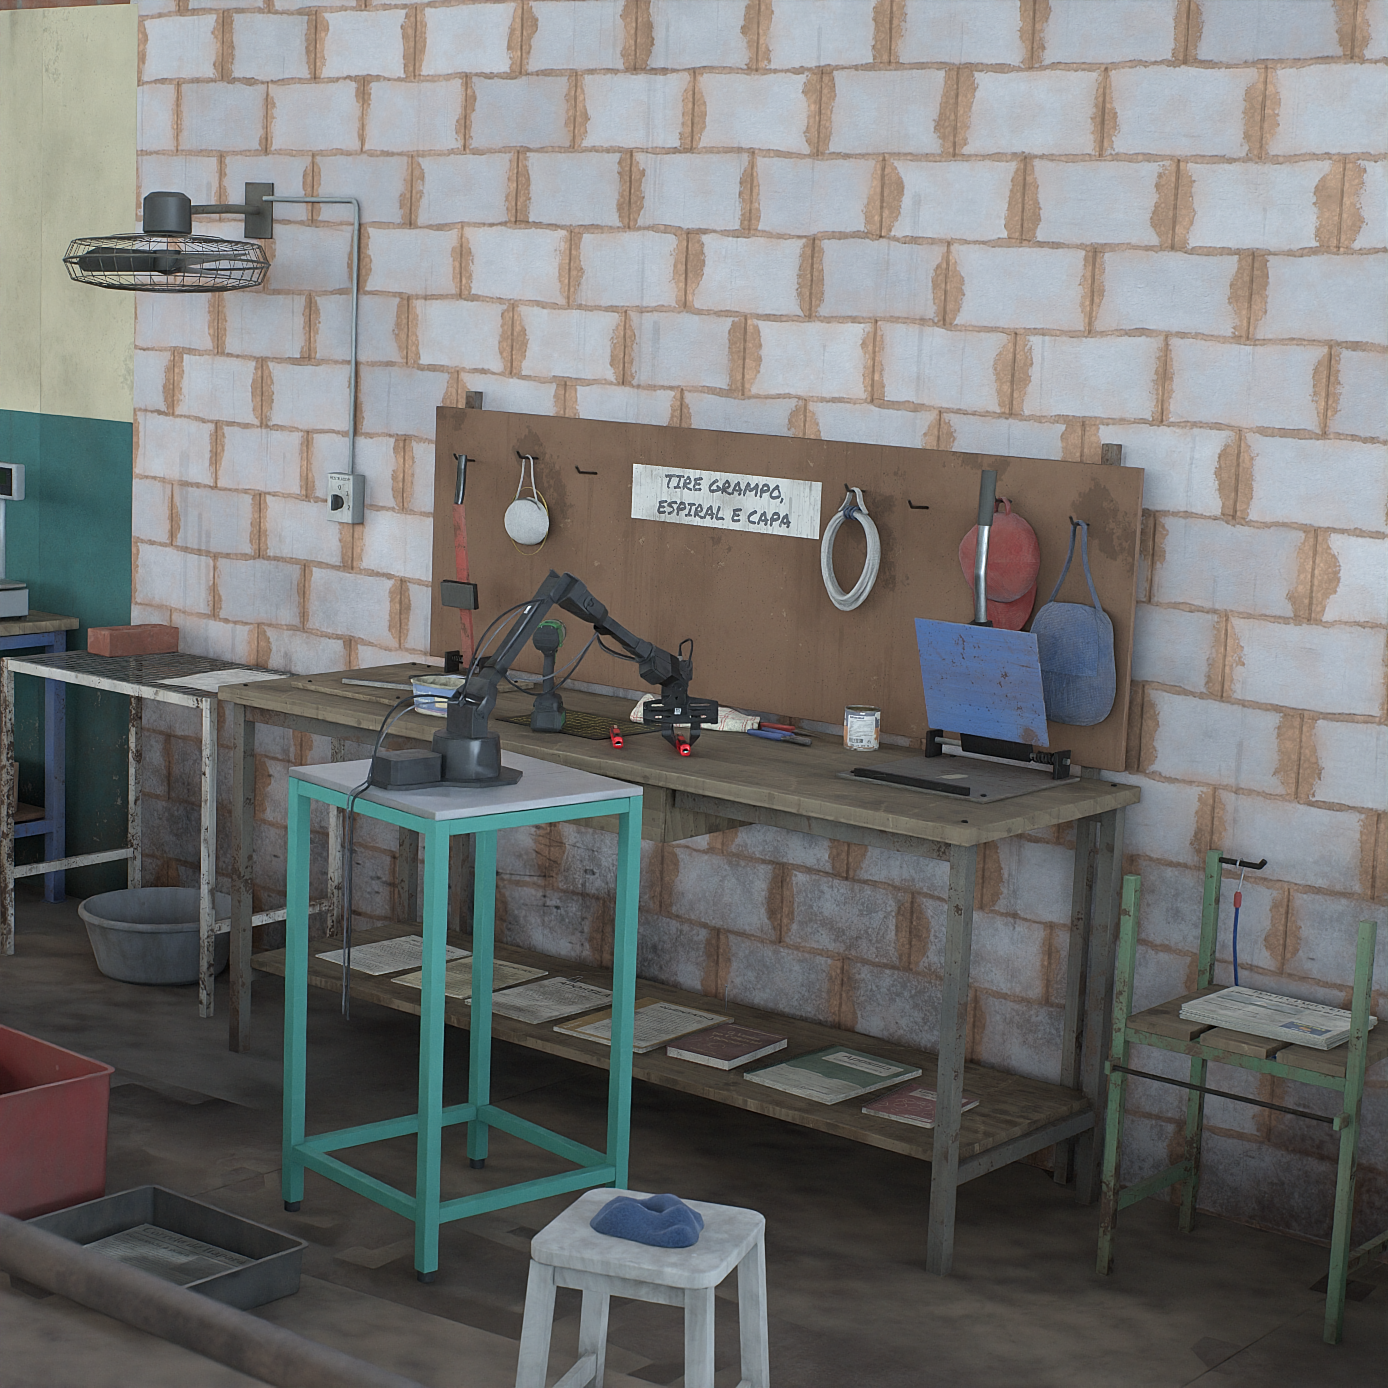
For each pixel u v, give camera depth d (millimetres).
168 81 6898
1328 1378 4491
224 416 6882
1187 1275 4941
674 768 5183
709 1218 3856
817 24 5597
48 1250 2105
